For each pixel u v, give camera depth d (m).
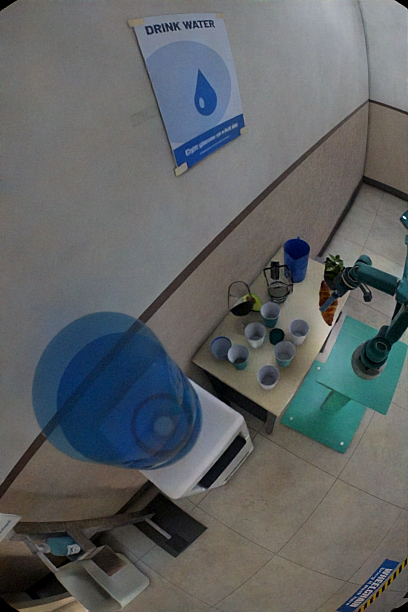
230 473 1.238
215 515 1.261
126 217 0.553
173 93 0.460
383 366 0.869
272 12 0.459
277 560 0.998
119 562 0.575
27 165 0.327
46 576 0.876
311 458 1.357
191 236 0.757
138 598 0.883
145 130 0.472
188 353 1.047
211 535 1.182
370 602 0.517
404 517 0.910
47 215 0.405
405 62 1.101
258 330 1.042
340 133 1.419
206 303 0.988
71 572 0.790
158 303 0.773
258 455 1.442
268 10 0.444
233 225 0.901
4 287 0.389
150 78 0.398
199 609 0.810
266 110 0.734
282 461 1.389
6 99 0.226
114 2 0.211
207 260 0.873
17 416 0.501
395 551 0.764
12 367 0.458
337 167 1.625
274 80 0.678
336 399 1.256
